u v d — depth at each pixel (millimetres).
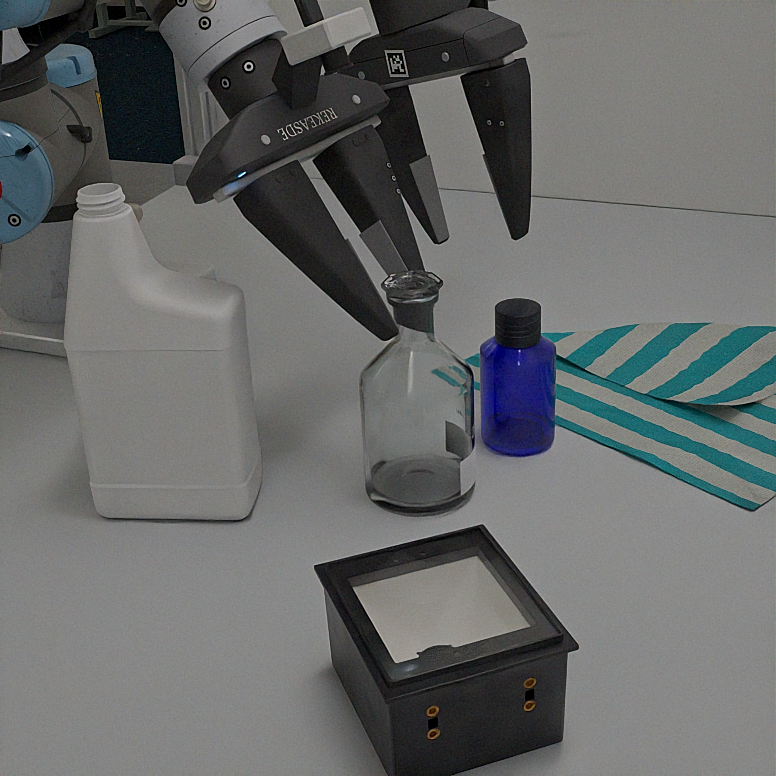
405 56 801
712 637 640
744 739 573
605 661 627
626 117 1206
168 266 1109
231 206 1298
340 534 742
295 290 1085
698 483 771
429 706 537
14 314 1020
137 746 588
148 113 4816
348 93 734
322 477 801
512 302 795
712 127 1179
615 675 617
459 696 541
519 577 589
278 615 674
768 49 1127
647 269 1090
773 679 609
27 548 744
